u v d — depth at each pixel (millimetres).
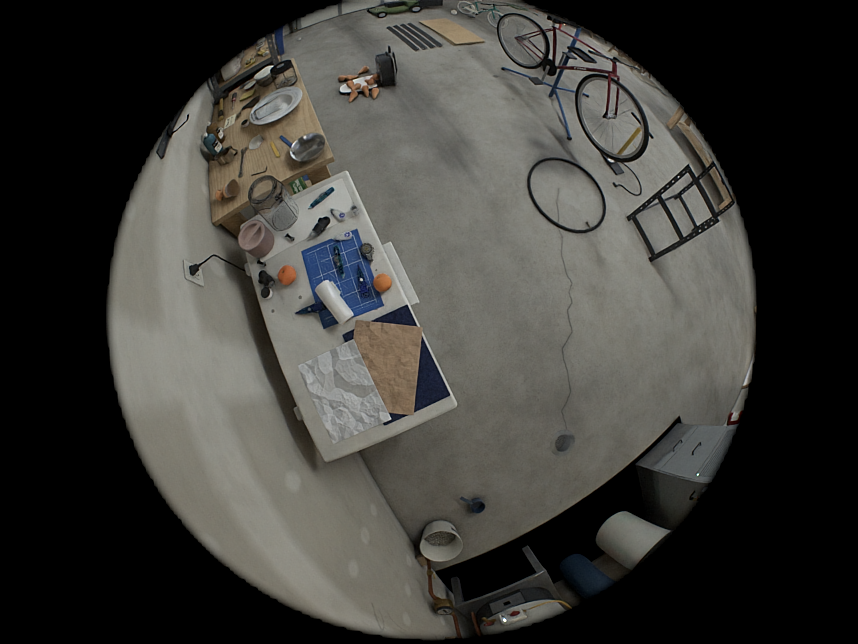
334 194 1121
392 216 2021
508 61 2403
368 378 1008
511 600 1136
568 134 2189
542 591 1187
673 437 1713
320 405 992
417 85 2261
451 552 1540
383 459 1763
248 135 1119
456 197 2062
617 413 1855
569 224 2068
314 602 464
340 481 1257
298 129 1123
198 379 648
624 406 1864
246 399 865
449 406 1010
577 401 1862
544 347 1914
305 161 1066
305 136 1077
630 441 1821
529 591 1199
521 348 1907
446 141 2147
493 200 2070
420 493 1733
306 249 1079
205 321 796
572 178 2143
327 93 2226
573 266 2014
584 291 1988
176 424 474
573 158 2182
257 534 523
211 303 873
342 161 2087
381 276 1021
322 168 1176
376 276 1032
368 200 2036
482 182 2092
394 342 1033
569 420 1840
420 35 2426
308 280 1062
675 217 2163
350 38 2441
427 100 2225
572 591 1324
